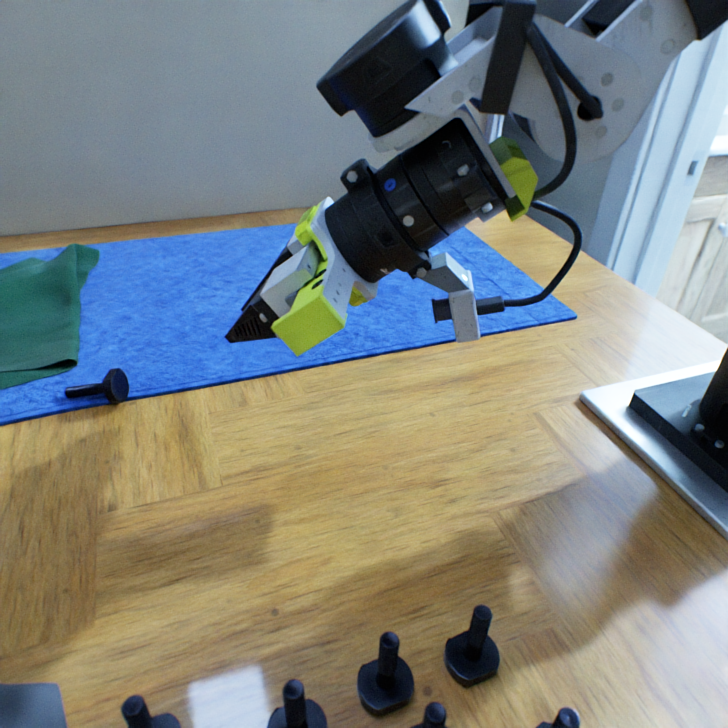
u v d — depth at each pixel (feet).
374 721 0.963
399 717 0.970
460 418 1.607
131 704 0.825
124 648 1.050
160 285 2.156
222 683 1.005
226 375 1.713
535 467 1.460
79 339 1.815
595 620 1.124
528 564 1.224
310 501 1.346
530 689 1.014
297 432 1.538
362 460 1.461
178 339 1.862
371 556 1.228
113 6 2.188
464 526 1.301
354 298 1.201
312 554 1.227
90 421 1.547
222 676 1.015
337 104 1.003
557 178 0.992
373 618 1.113
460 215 1.070
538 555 1.243
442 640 1.081
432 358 1.843
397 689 0.979
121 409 1.592
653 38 0.889
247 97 2.527
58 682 0.998
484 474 1.434
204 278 2.213
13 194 2.425
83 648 1.048
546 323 2.033
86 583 1.154
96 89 2.318
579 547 1.264
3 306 1.965
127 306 2.023
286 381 1.720
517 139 4.116
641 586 1.189
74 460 1.429
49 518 1.282
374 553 1.234
